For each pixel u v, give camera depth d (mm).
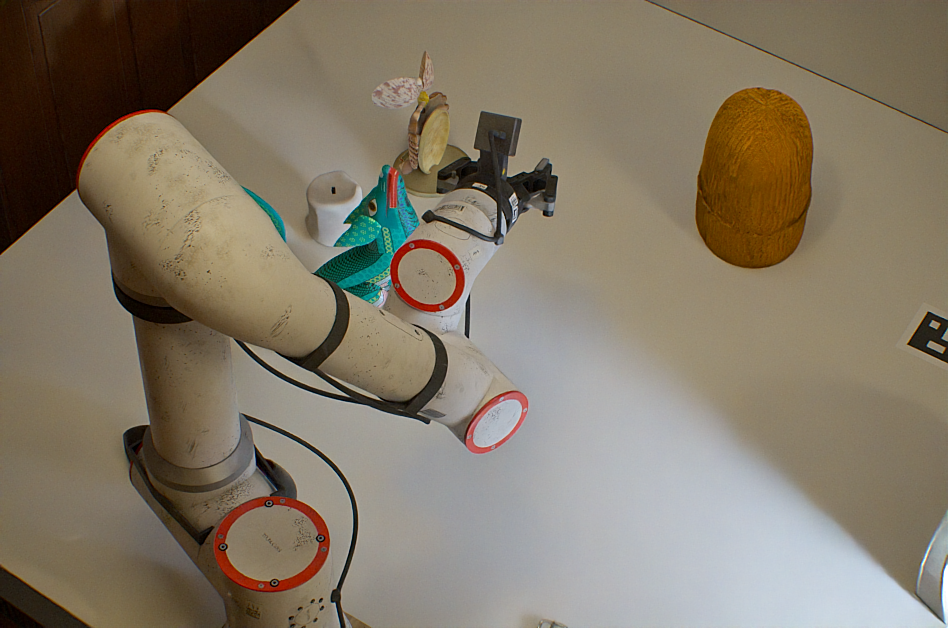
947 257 2505
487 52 2774
